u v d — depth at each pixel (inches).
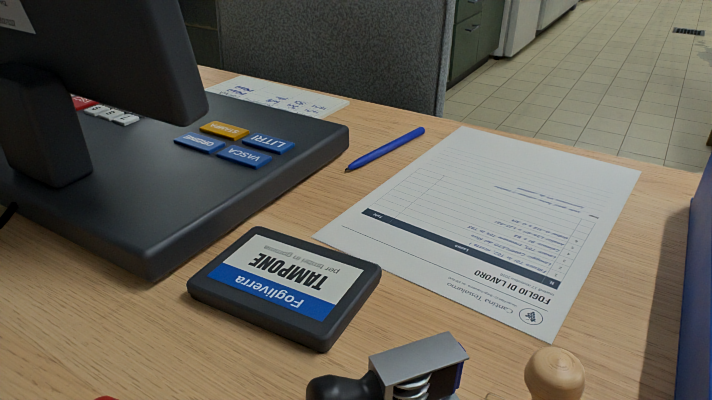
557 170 21.56
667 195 19.86
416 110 32.01
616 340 13.55
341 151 22.48
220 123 22.33
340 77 33.52
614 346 13.37
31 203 17.34
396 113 27.15
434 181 20.81
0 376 12.65
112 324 14.13
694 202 18.23
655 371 12.68
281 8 33.09
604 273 15.89
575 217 18.50
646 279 15.64
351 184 20.71
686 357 11.96
